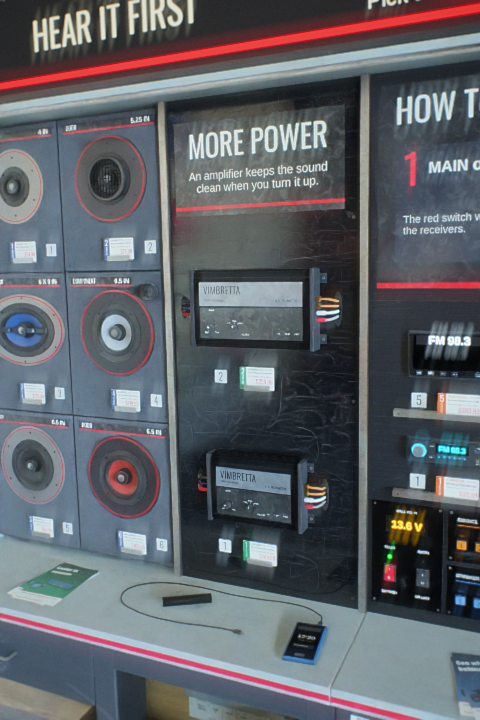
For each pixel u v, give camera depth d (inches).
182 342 71.70
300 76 60.39
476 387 60.00
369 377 63.87
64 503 81.48
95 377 77.02
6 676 71.64
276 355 67.47
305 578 69.54
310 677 56.83
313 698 56.09
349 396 64.94
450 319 60.11
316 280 63.27
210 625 65.32
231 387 70.04
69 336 77.74
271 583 71.27
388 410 63.55
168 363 72.22
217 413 71.14
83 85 66.91
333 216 63.18
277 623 65.43
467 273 58.98
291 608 68.20
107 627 65.34
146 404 74.66
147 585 73.72
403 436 63.31
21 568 78.52
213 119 66.79
